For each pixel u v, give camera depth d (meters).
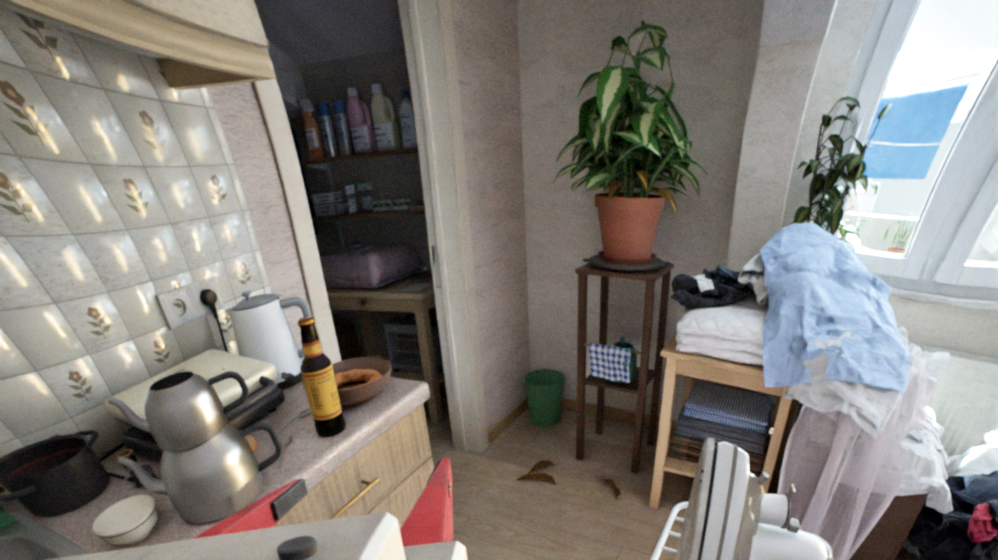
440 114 1.654
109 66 0.850
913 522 1.656
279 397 1.066
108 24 0.654
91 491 0.847
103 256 0.895
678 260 2.215
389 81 2.167
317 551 0.073
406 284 2.578
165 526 0.782
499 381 2.660
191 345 1.116
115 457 0.982
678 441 2.150
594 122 1.620
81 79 0.825
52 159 0.812
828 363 1.480
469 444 2.673
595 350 2.171
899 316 1.926
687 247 2.158
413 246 2.722
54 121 0.807
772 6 1.366
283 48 2.182
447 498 0.155
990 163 1.558
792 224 1.640
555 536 2.165
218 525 0.151
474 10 1.607
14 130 0.776
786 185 1.700
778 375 1.633
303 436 0.984
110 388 0.973
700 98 1.753
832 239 1.559
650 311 1.969
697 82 1.726
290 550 0.069
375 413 1.040
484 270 2.215
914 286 1.846
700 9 1.606
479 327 2.331
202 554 0.077
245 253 1.165
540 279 2.566
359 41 2.050
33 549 0.789
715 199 1.971
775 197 1.743
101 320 0.921
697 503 0.443
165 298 1.014
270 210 1.188
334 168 2.574
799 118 1.559
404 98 2.086
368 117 2.212
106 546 0.747
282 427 1.007
